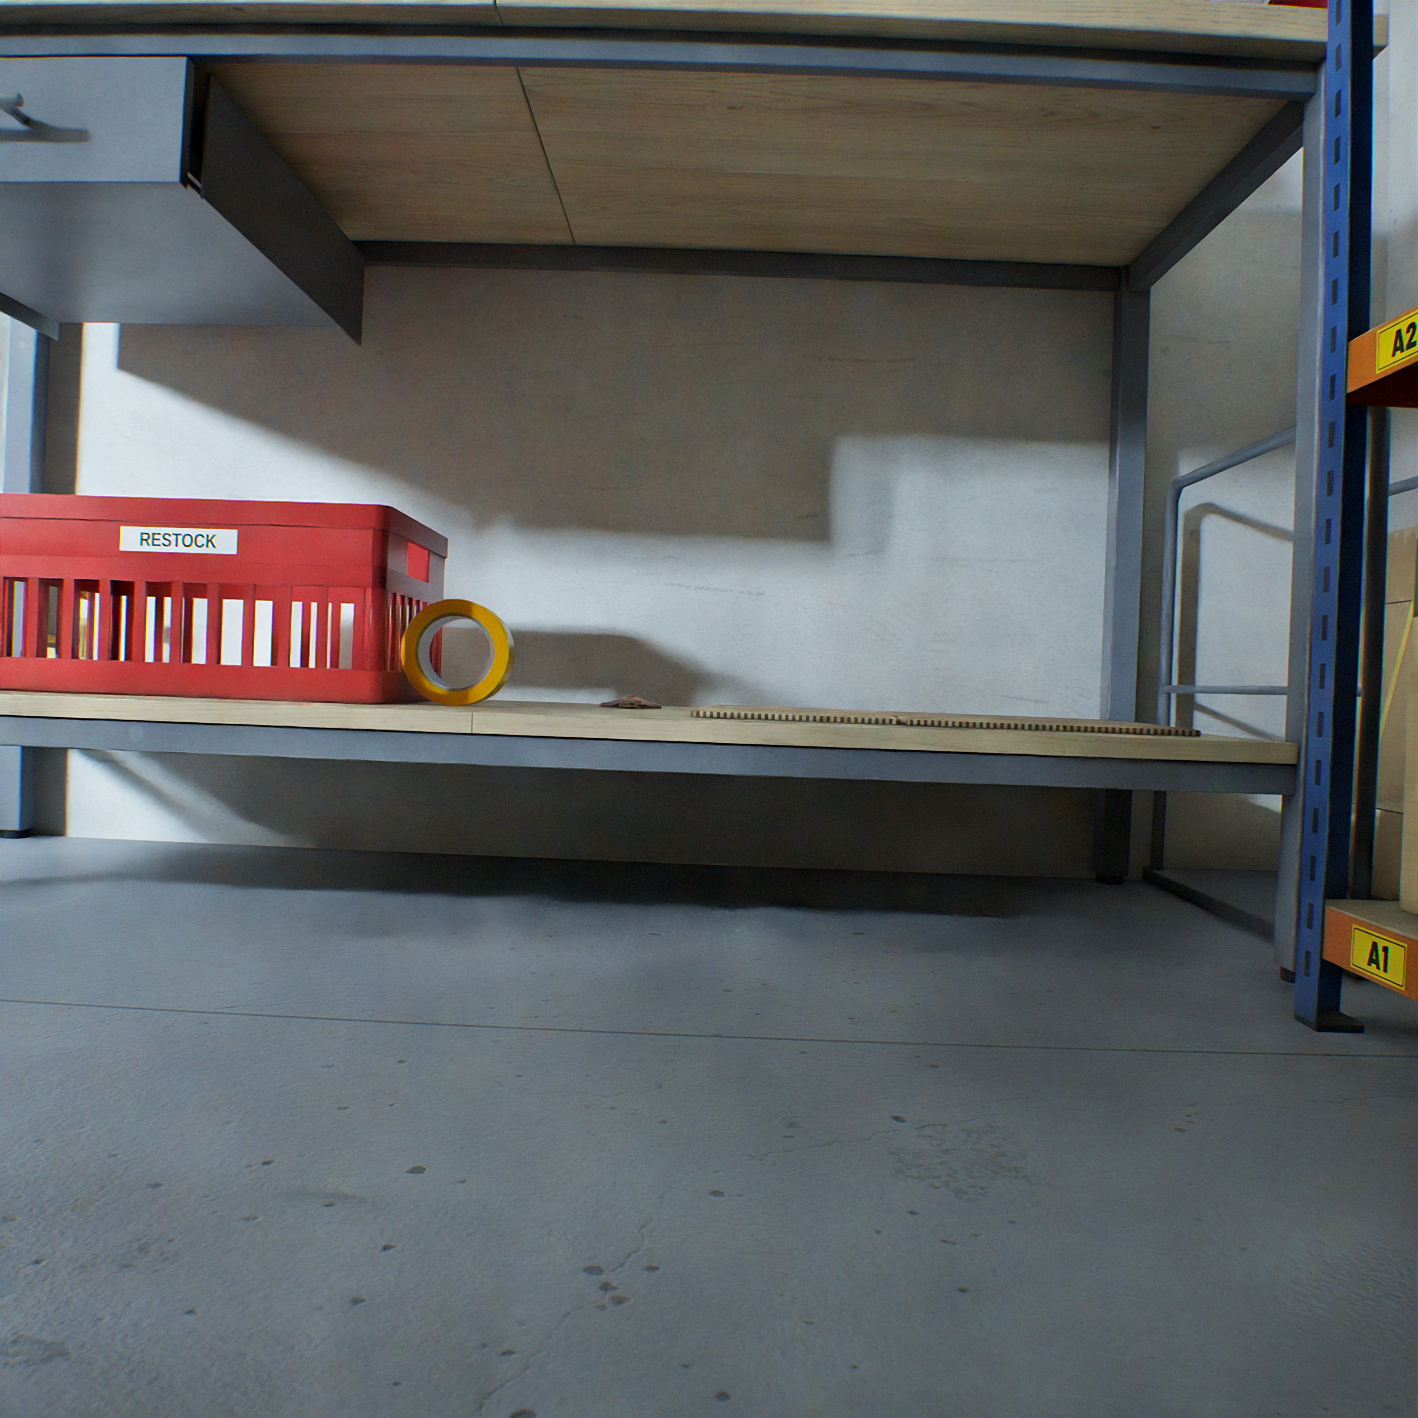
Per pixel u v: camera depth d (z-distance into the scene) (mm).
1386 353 876
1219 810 1728
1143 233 1545
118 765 1742
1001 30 1079
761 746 1113
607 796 1736
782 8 1066
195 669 1227
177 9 1082
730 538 1728
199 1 1071
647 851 1737
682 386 1724
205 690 1227
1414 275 1638
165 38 1106
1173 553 1680
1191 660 1724
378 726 1111
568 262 1679
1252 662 1724
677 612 1730
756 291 1721
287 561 1225
